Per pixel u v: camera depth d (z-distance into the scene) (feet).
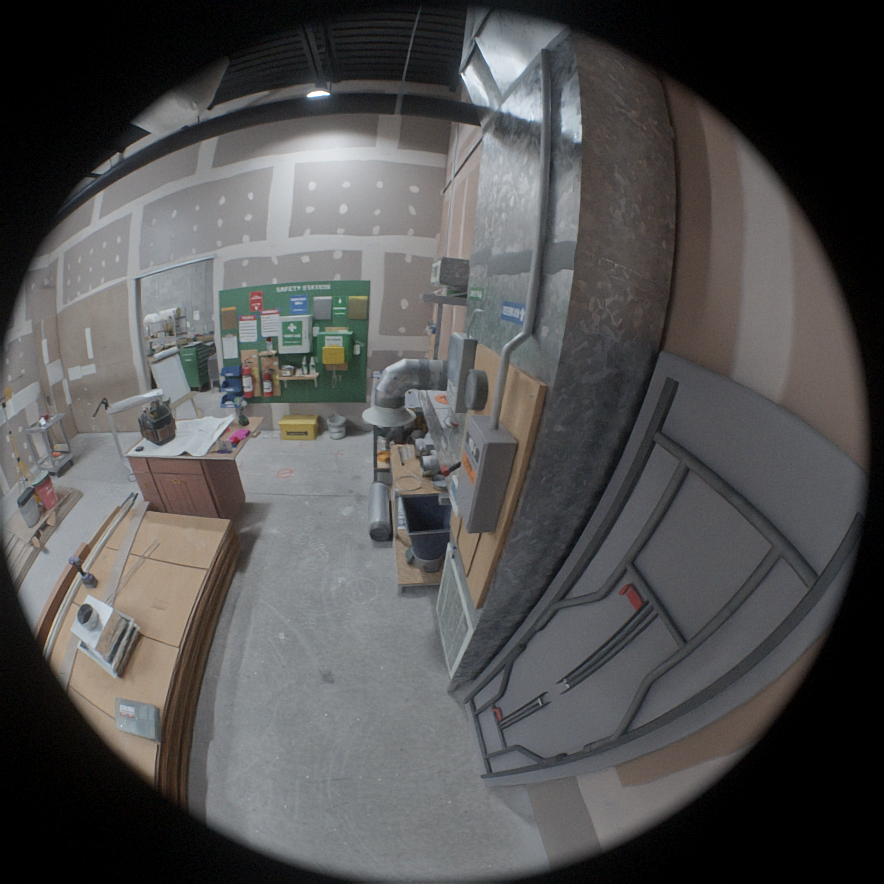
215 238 8.242
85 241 5.317
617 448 2.067
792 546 0.606
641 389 1.847
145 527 5.333
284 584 6.129
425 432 11.713
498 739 2.810
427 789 2.620
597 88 0.722
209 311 22.454
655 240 1.316
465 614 3.375
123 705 1.596
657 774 0.864
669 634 1.265
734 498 1.007
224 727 2.818
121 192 5.015
